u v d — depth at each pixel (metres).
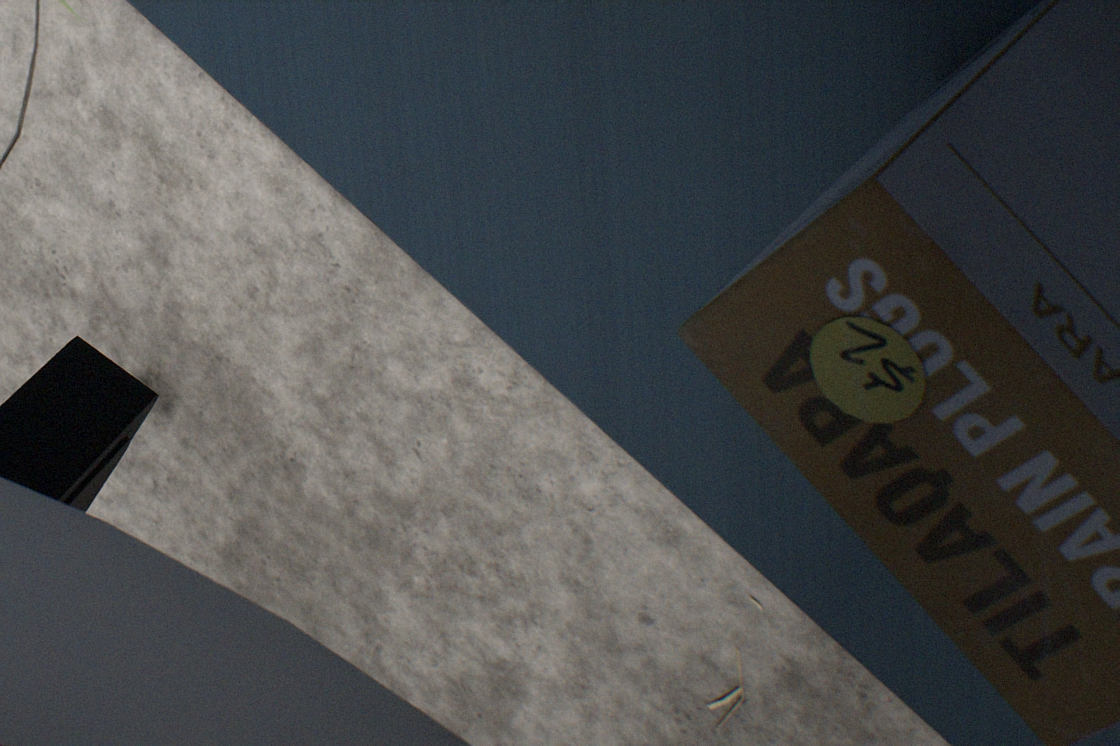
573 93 0.518
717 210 0.506
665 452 0.544
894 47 0.462
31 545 0.058
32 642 0.054
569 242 0.536
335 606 1.873
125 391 0.091
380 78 0.552
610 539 1.650
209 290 1.811
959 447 0.361
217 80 0.587
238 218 1.756
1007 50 0.386
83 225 1.875
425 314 1.674
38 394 0.088
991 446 0.357
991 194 0.362
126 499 1.990
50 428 0.087
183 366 1.869
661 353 0.533
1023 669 0.371
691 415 0.535
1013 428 0.353
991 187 0.363
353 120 0.563
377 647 1.861
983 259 0.352
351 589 1.851
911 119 0.414
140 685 0.054
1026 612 0.366
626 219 0.523
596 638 1.700
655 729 1.701
